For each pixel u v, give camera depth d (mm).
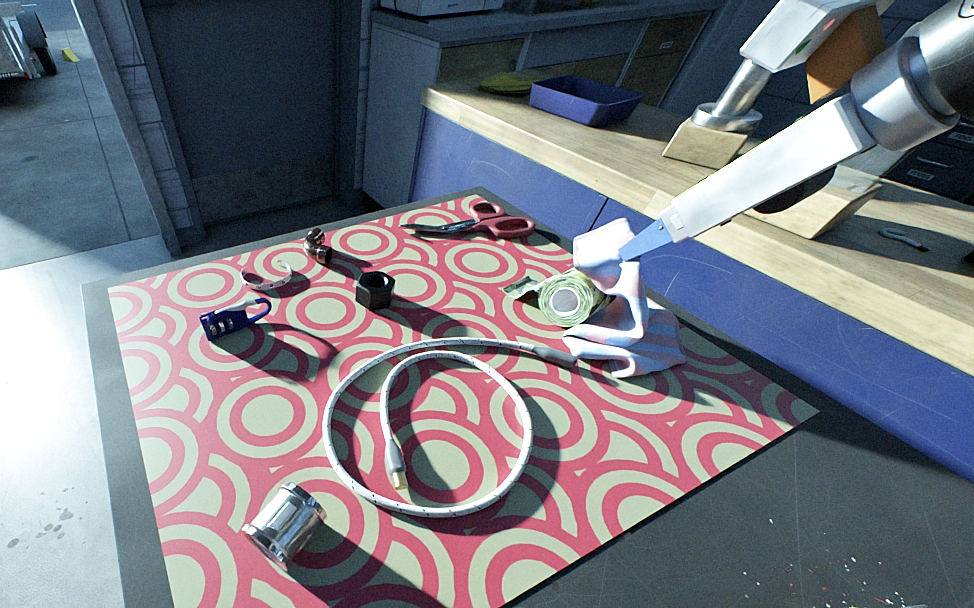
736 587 252
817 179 231
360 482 299
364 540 272
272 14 1784
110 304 439
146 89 1676
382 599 248
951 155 1759
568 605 246
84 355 1696
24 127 3499
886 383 469
